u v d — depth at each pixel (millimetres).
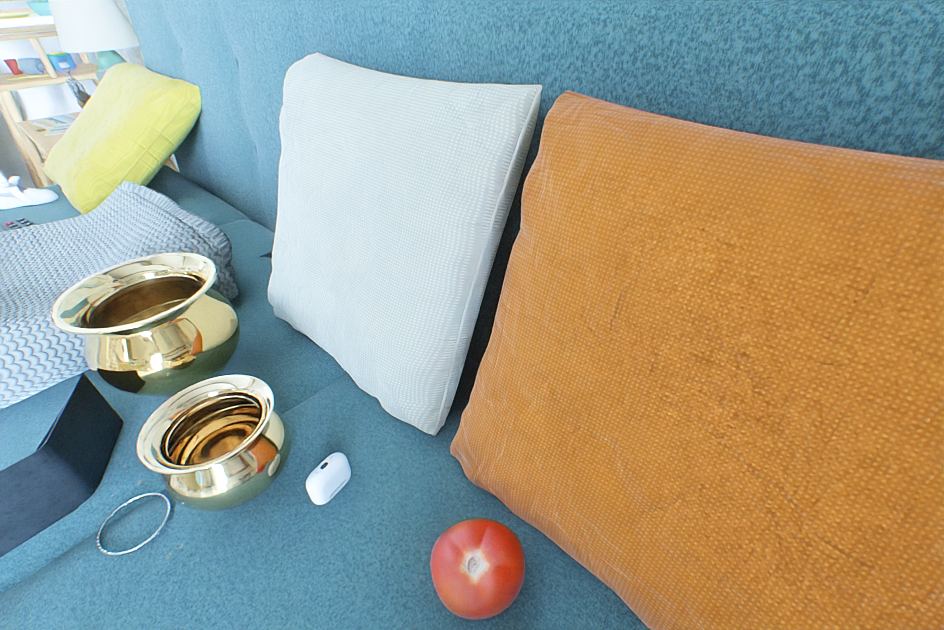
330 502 488
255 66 868
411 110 471
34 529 471
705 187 288
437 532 458
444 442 542
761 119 350
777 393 278
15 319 601
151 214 795
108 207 851
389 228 492
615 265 323
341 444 545
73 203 1041
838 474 261
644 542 341
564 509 384
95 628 406
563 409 371
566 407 369
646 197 305
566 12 422
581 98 390
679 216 293
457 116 450
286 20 737
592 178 331
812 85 322
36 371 600
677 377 313
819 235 256
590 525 370
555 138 360
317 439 553
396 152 475
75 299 546
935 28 276
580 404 361
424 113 460
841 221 252
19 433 584
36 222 1085
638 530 347
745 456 294
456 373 542
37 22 1539
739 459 297
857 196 253
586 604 402
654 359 319
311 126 549
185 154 1347
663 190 299
